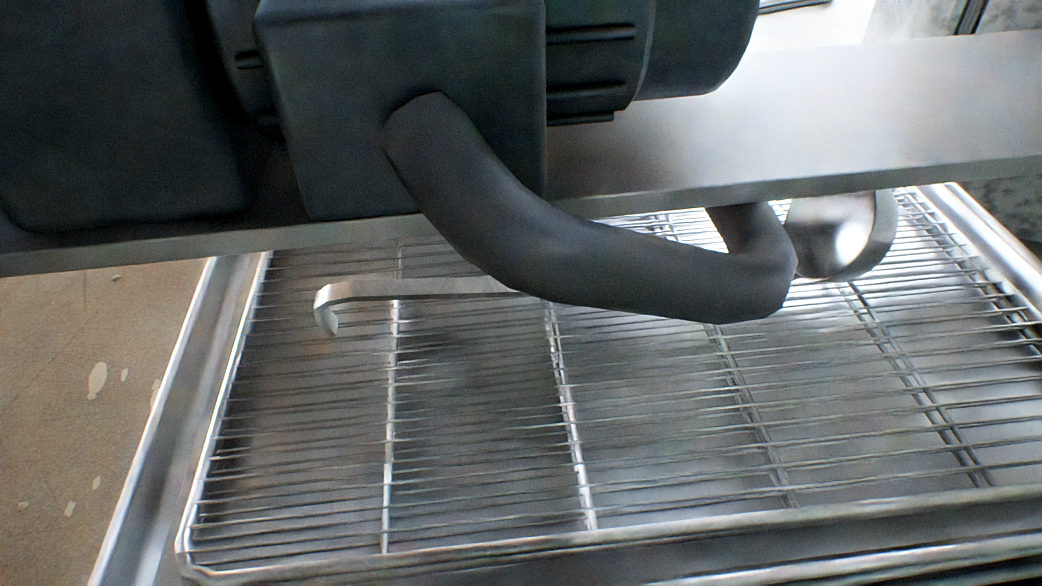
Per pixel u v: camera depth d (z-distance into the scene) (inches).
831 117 10.88
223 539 13.27
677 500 12.85
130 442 32.61
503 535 13.17
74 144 8.10
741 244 9.17
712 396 15.08
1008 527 13.01
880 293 18.02
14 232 9.12
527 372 15.35
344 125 6.29
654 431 14.90
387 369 15.54
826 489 13.29
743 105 11.26
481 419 15.27
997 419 14.02
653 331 17.20
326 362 16.71
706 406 15.37
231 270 19.16
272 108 8.46
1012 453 14.23
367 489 14.01
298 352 16.99
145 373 35.93
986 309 17.46
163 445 14.41
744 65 12.43
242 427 15.29
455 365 16.52
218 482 14.24
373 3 5.74
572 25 8.10
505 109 6.40
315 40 5.74
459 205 5.77
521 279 5.99
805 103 11.26
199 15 7.86
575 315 17.71
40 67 7.47
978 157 9.86
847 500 13.53
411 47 5.89
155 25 7.33
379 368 15.54
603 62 8.52
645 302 6.68
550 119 9.54
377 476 14.24
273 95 6.06
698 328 17.23
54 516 29.75
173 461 14.47
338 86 6.04
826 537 12.96
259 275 18.17
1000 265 18.37
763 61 12.54
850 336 16.88
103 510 29.91
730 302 7.33
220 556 13.01
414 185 5.99
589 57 8.44
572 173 9.84
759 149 10.20
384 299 15.72
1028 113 10.80
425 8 5.73
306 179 6.63
